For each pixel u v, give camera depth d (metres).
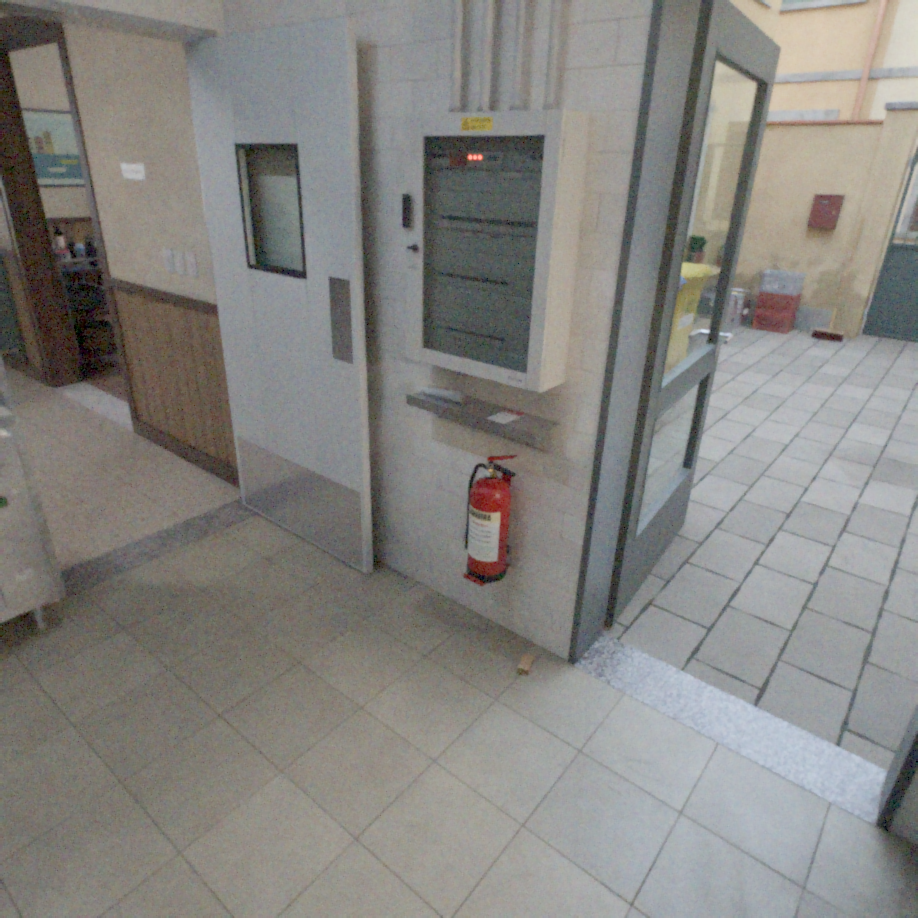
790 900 1.632
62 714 2.113
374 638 2.490
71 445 4.067
